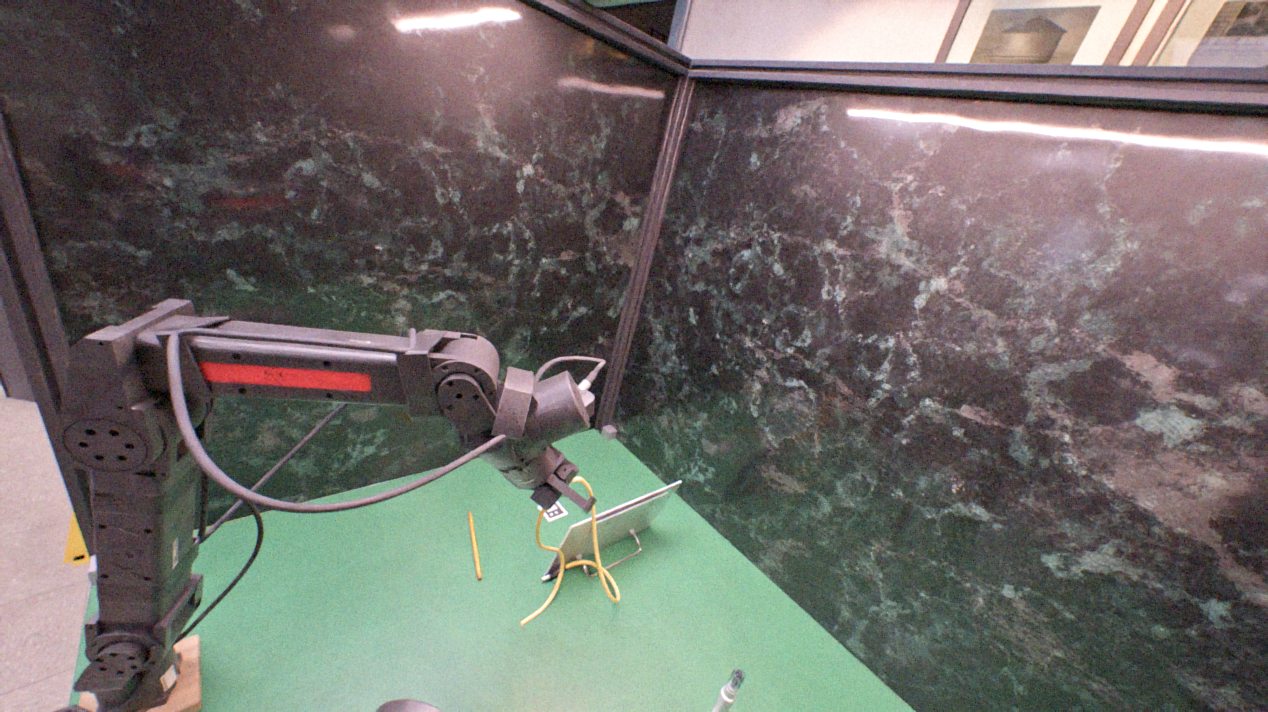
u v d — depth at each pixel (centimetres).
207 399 39.7
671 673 66.1
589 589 75.7
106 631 42.5
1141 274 48.0
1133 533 50.4
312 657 57.3
